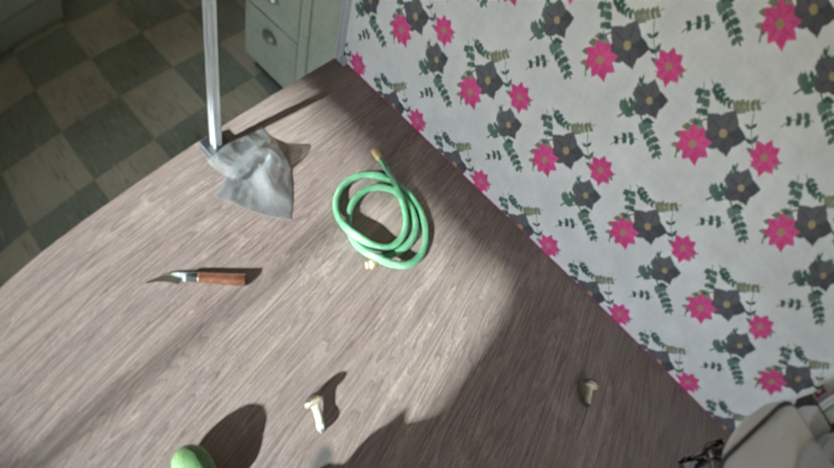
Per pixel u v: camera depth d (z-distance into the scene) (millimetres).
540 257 1153
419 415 816
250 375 747
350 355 831
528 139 1050
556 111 977
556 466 855
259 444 694
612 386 1010
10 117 1595
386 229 1022
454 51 1066
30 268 685
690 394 1078
